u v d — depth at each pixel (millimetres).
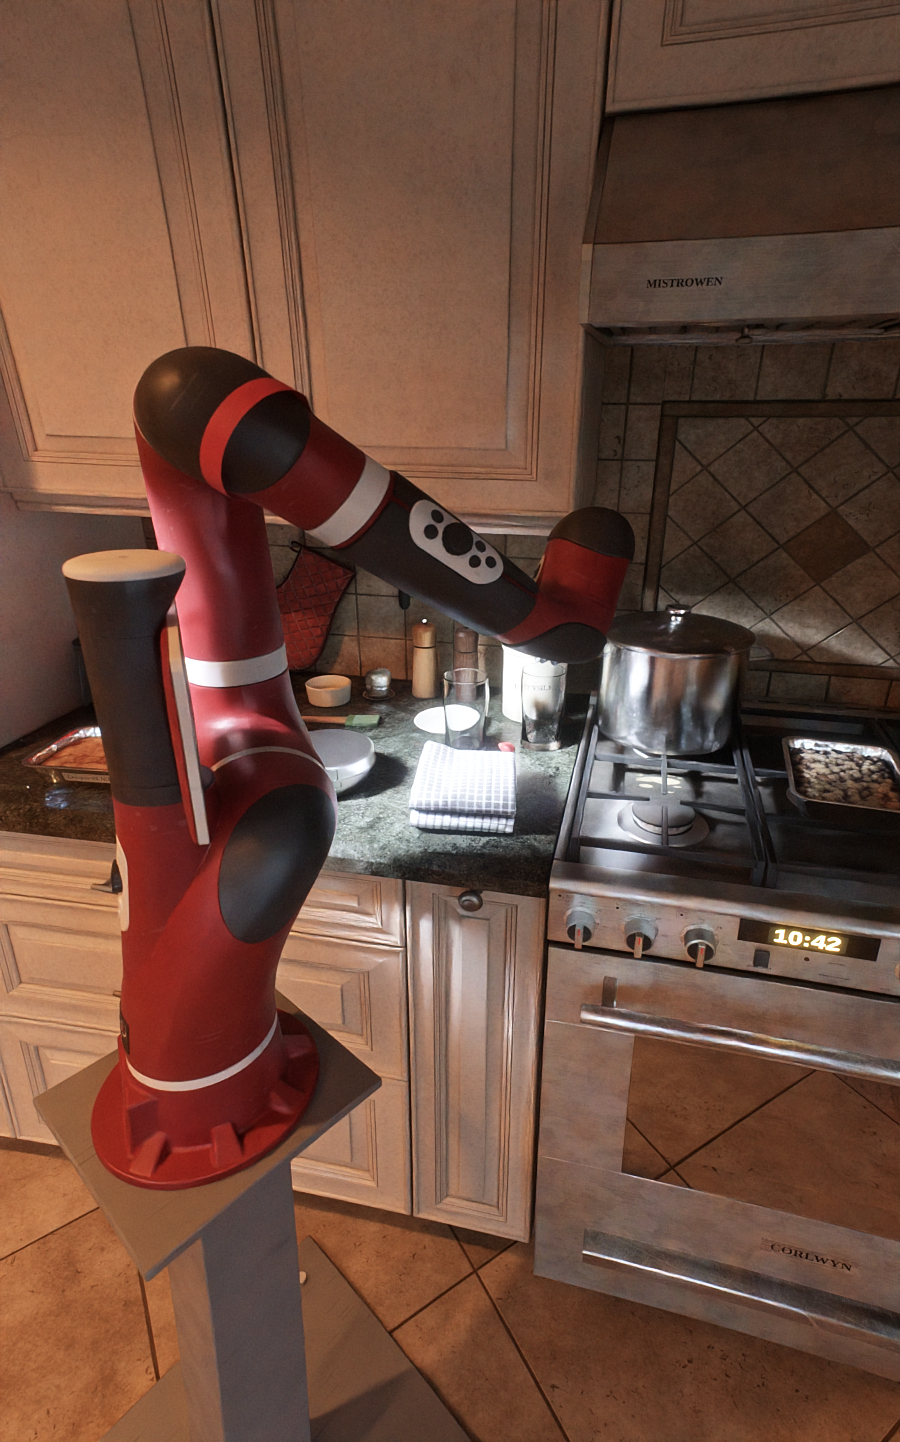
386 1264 1373
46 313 1156
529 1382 1232
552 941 1084
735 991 986
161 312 1119
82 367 1176
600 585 805
